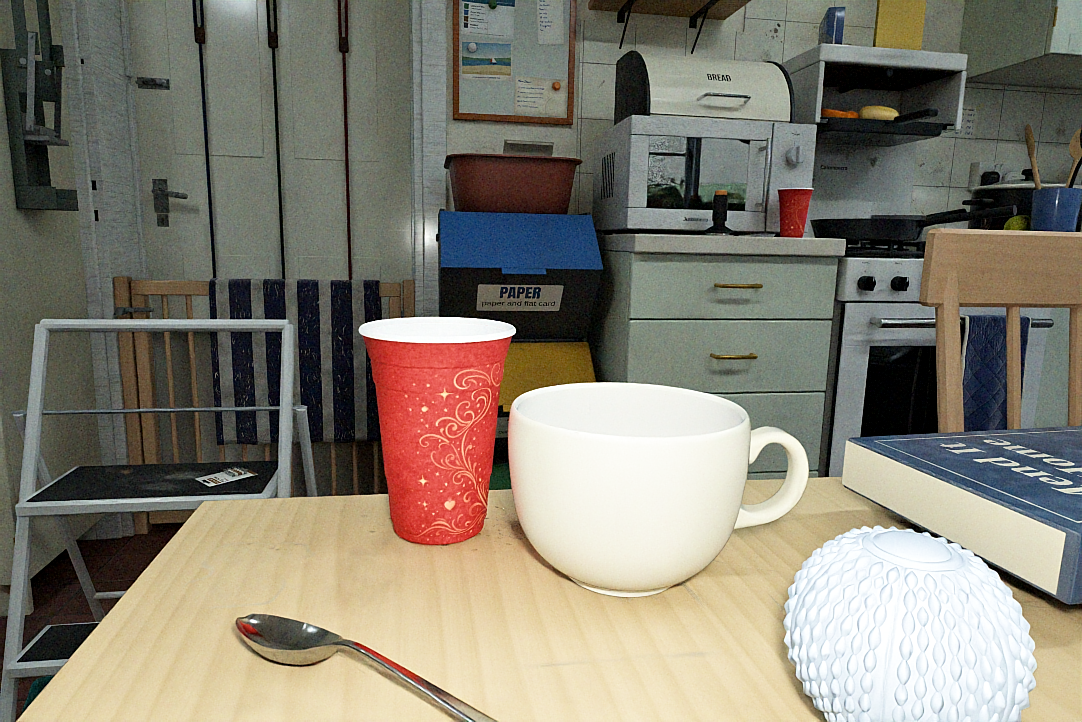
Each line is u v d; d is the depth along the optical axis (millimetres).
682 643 271
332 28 2081
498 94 1961
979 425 1600
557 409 357
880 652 189
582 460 268
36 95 1600
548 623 283
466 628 278
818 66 1775
